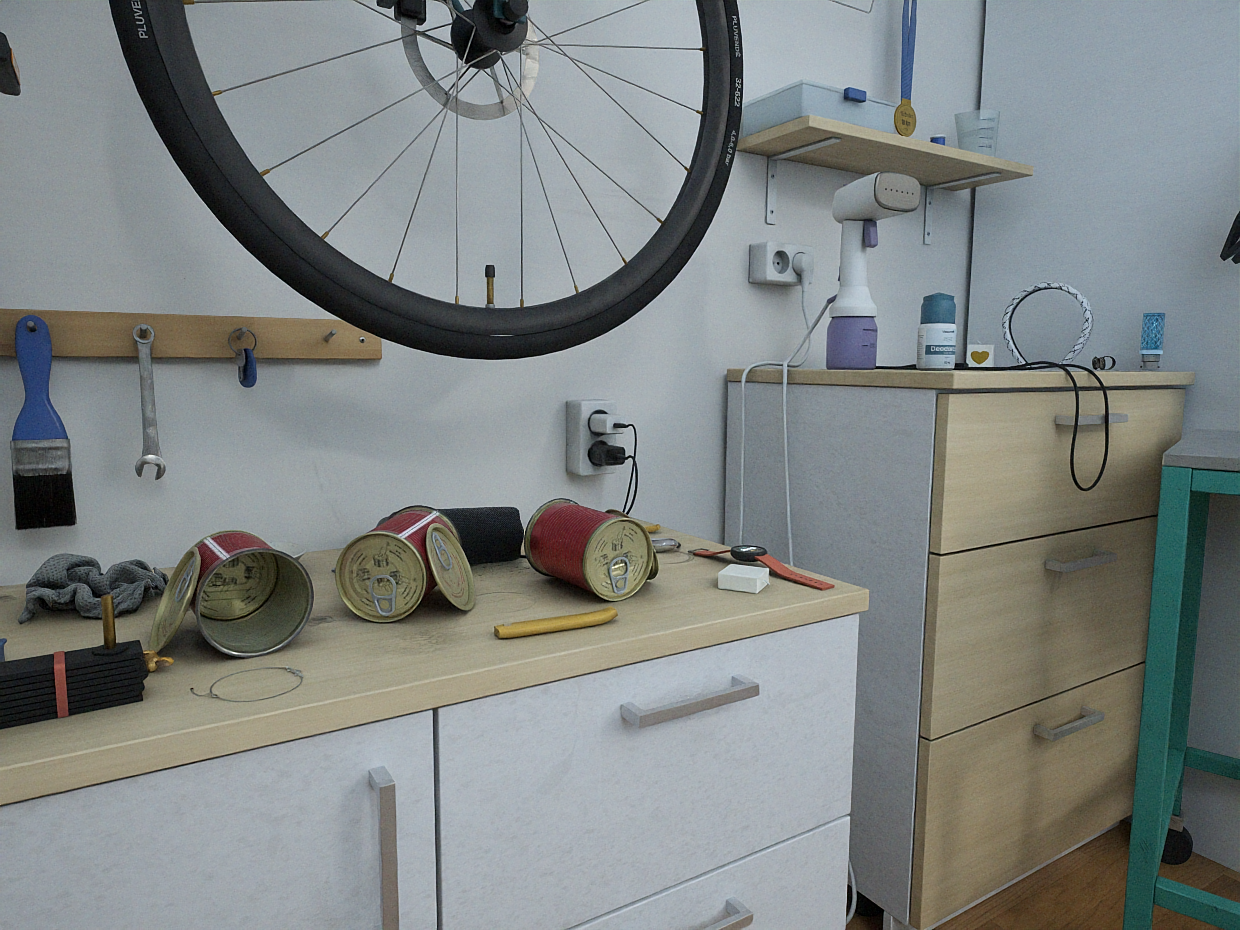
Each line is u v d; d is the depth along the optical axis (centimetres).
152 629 69.4
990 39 161.4
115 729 53.1
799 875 87.1
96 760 50.5
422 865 63.6
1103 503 122.8
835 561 118.2
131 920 53.0
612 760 72.3
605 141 121.9
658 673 74.1
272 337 98.4
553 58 116.1
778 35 137.2
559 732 69.1
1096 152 145.4
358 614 74.9
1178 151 134.3
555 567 84.8
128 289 91.7
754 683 76.9
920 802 107.8
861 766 116.1
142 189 91.5
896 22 151.6
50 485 84.9
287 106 98.4
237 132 95.9
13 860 49.3
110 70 88.8
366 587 75.1
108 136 89.3
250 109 96.4
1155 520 131.9
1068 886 128.8
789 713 83.7
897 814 111.0
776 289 142.8
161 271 93.2
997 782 115.3
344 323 102.7
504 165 113.8
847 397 114.5
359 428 106.9
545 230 118.2
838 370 115.3
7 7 83.6
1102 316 146.1
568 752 69.8
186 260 94.5
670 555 102.2
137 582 79.6
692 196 99.5
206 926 55.5
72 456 90.5
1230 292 129.1
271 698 58.1
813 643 84.5
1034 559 114.4
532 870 69.1
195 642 69.5
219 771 55.0
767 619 79.8
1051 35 151.1
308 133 100.0
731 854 81.4
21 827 49.3
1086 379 114.9
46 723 53.9
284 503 102.9
